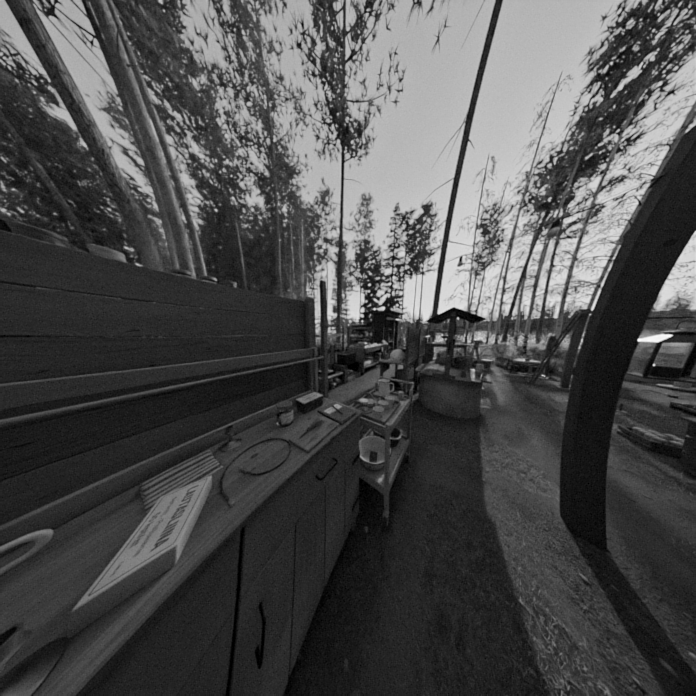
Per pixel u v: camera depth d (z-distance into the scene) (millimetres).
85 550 496
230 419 911
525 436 2201
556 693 853
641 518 1492
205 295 784
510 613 962
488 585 1020
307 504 718
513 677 854
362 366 4674
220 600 495
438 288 6714
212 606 483
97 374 541
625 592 1125
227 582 500
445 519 1244
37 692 361
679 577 1241
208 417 835
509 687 838
